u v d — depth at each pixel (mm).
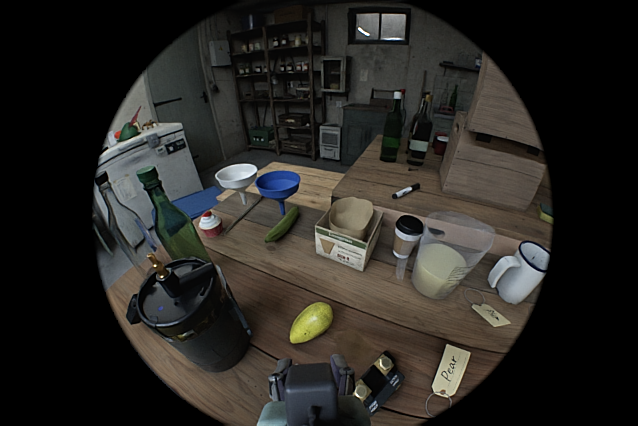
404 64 2330
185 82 2299
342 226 548
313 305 354
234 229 619
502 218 550
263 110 3528
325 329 340
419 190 682
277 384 131
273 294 439
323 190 1283
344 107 2535
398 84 2494
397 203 617
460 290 434
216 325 255
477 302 406
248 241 575
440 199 635
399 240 481
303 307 414
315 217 665
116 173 1409
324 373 87
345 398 95
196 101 2531
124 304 393
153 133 1617
